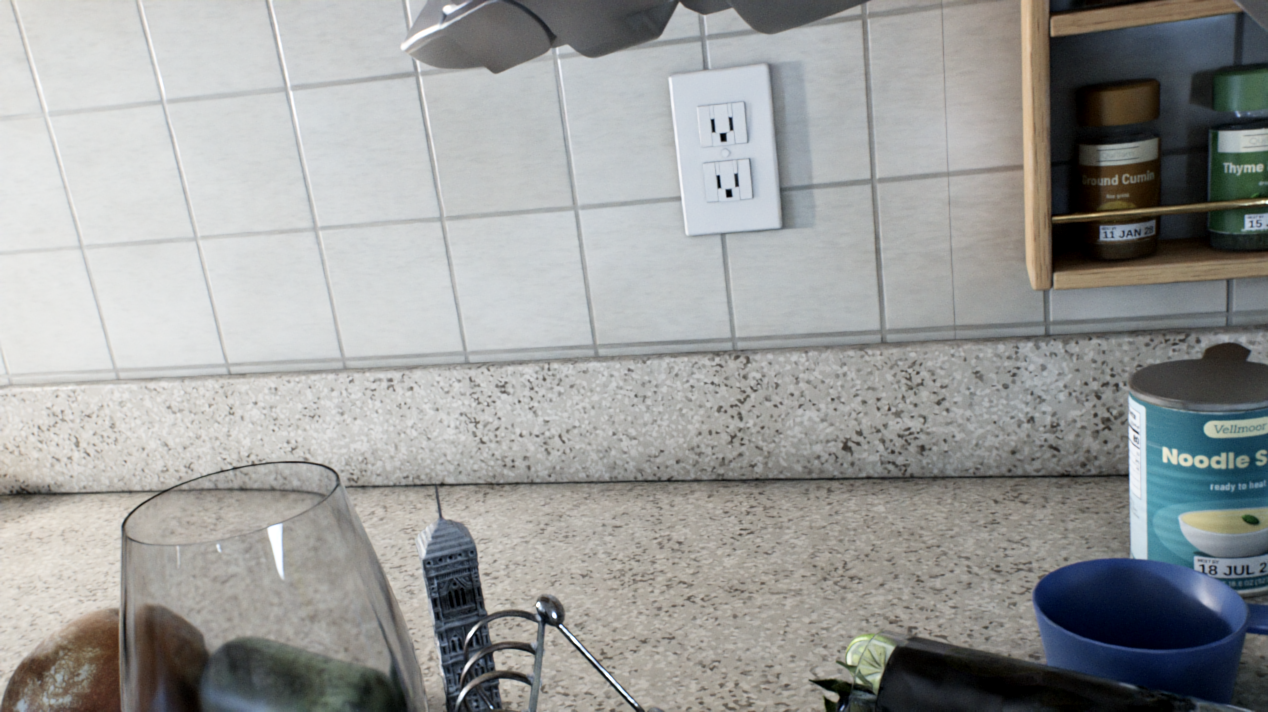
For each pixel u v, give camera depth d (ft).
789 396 2.801
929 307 2.694
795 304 2.773
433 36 0.759
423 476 3.136
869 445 2.787
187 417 3.274
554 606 1.685
